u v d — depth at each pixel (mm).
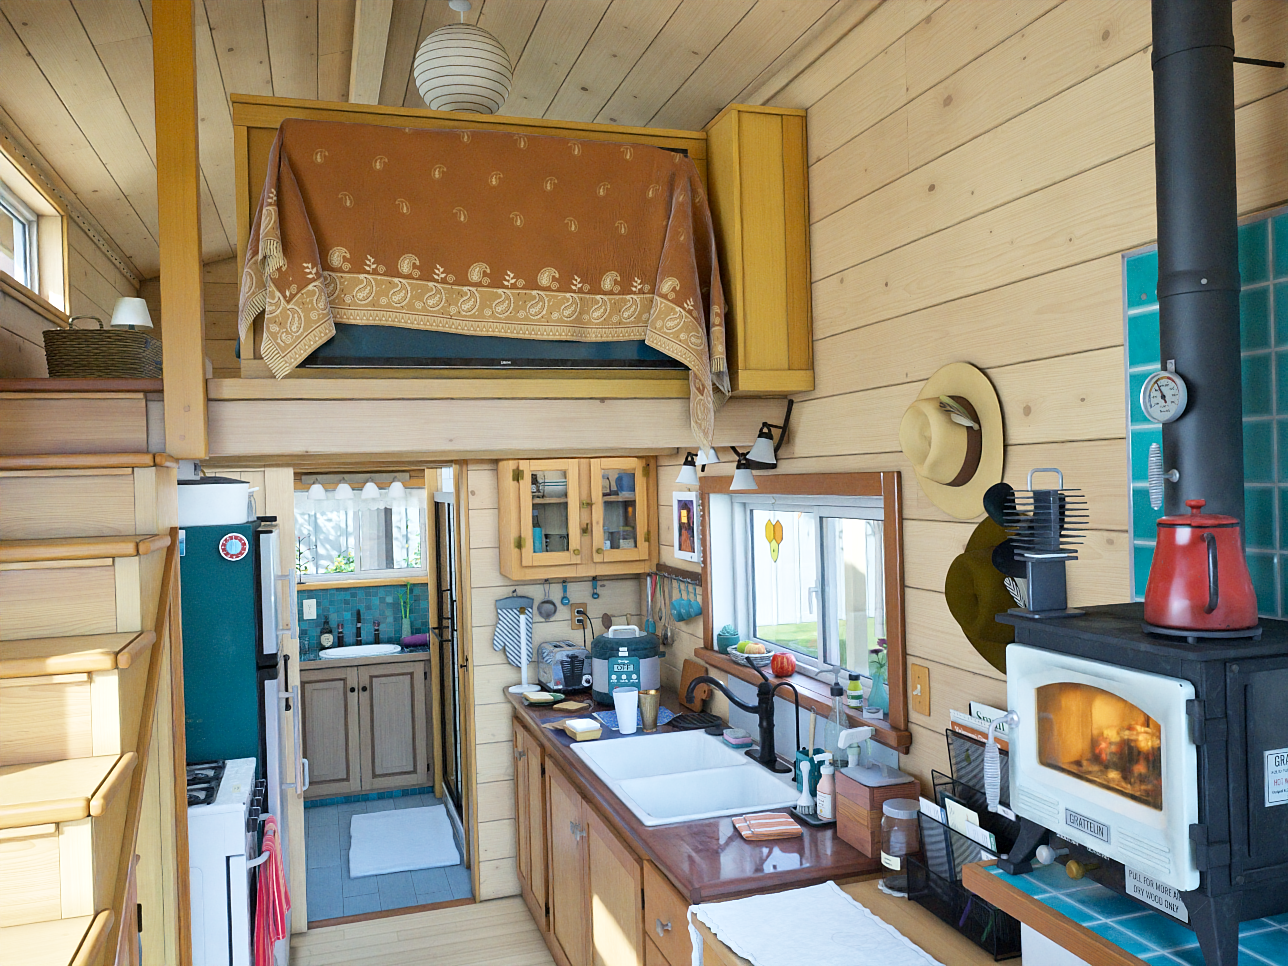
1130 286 1730
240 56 3364
